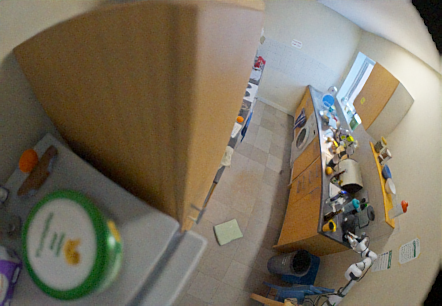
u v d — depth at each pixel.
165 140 0.172
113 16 0.081
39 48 0.153
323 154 1.349
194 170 0.236
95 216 0.213
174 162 0.201
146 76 0.116
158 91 0.123
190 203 0.400
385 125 0.617
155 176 0.269
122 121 0.190
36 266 0.157
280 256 1.380
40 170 0.328
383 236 0.441
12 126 0.329
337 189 1.087
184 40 0.080
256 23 0.215
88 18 0.088
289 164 2.351
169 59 0.094
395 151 0.512
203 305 1.336
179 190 0.264
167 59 0.095
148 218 0.290
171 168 0.214
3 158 0.327
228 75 0.175
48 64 0.177
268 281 1.423
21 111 0.342
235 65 0.189
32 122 0.397
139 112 0.158
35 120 0.406
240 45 0.168
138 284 0.222
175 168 0.216
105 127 0.231
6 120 0.301
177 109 0.130
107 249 0.188
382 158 0.630
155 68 0.106
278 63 2.440
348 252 0.792
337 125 1.588
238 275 1.514
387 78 0.432
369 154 0.930
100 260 0.179
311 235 1.037
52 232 0.193
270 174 2.255
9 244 0.222
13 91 0.286
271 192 2.090
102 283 0.173
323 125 1.629
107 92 0.159
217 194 2.104
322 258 1.133
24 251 0.166
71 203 0.223
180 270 0.241
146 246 0.261
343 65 1.534
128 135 0.209
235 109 0.437
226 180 2.216
